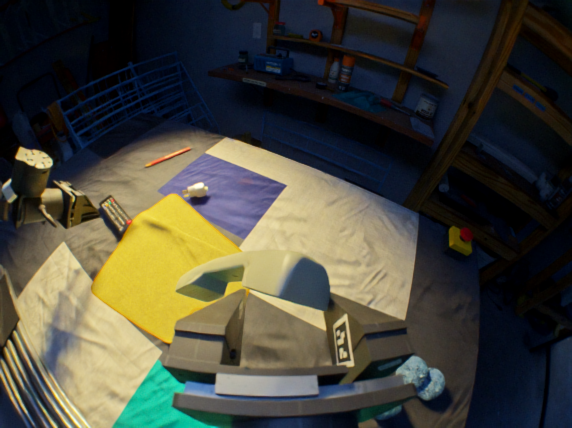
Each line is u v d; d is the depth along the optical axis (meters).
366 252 0.511
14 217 0.198
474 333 0.383
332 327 0.146
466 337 0.378
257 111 1.698
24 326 0.237
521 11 0.302
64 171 0.584
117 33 1.521
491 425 0.668
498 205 1.145
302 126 1.601
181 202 0.547
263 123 1.713
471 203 1.108
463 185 1.203
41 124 1.283
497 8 0.465
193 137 0.754
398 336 0.094
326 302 0.157
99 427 0.190
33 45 0.855
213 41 1.384
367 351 0.089
